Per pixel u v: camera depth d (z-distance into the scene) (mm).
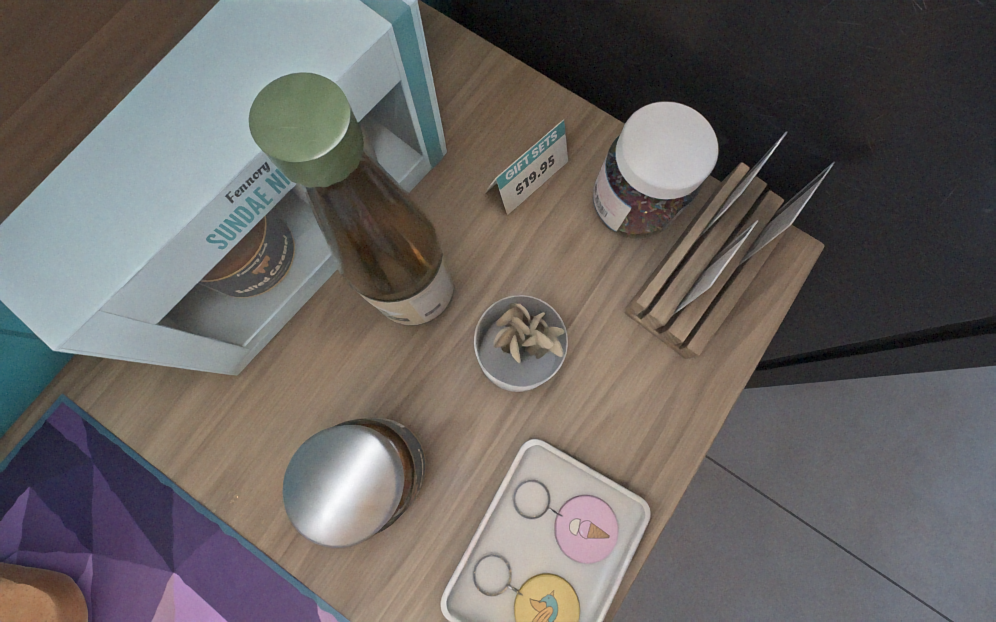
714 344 365
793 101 352
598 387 357
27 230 219
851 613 1147
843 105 332
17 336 308
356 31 244
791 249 382
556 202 387
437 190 388
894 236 402
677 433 351
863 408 1250
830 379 688
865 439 1233
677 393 357
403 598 325
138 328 240
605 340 364
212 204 227
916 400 1256
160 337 258
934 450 1230
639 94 438
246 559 327
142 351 254
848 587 1159
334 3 247
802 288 541
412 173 369
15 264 215
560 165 391
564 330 305
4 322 295
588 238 381
